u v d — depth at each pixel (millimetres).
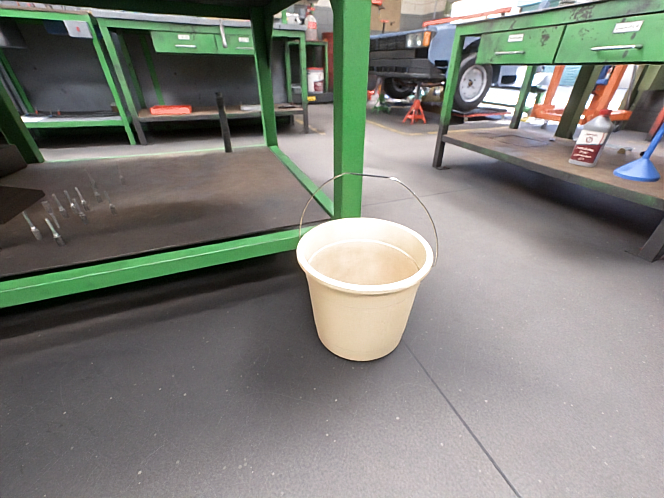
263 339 759
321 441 554
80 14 2040
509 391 644
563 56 1202
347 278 835
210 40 2326
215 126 3176
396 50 3319
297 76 5509
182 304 864
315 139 2747
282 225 822
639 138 2950
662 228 1031
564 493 493
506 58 1418
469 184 1764
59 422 581
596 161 1323
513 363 704
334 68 653
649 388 656
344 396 631
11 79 2431
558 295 916
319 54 5466
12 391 635
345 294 558
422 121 3713
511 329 796
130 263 671
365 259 810
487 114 3758
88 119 2368
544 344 754
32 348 728
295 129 3155
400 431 571
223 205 933
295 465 521
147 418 587
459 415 598
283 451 539
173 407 606
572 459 535
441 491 491
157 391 635
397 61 3248
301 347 740
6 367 684
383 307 579
